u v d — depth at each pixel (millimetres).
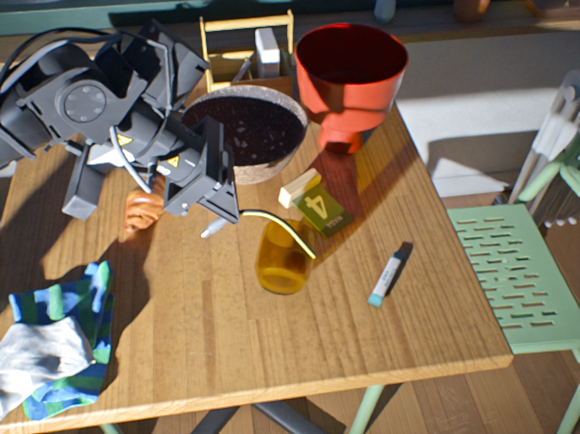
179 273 803
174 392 684
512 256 1214
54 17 1398
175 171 591
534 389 1485
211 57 1055
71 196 572
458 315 761
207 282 793
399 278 801
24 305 755
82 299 755
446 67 1557
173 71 532
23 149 487
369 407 1234
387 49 922
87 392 670
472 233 1258
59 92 470
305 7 1479
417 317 758
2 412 658
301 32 1436
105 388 686
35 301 763
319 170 949
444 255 829
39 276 797
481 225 1272
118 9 1407
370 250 834
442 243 845
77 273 801
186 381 693
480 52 1537
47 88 467
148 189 540
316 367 708
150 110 561
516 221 1279
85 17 1410
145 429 1404
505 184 1952
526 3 1533
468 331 744
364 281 797
